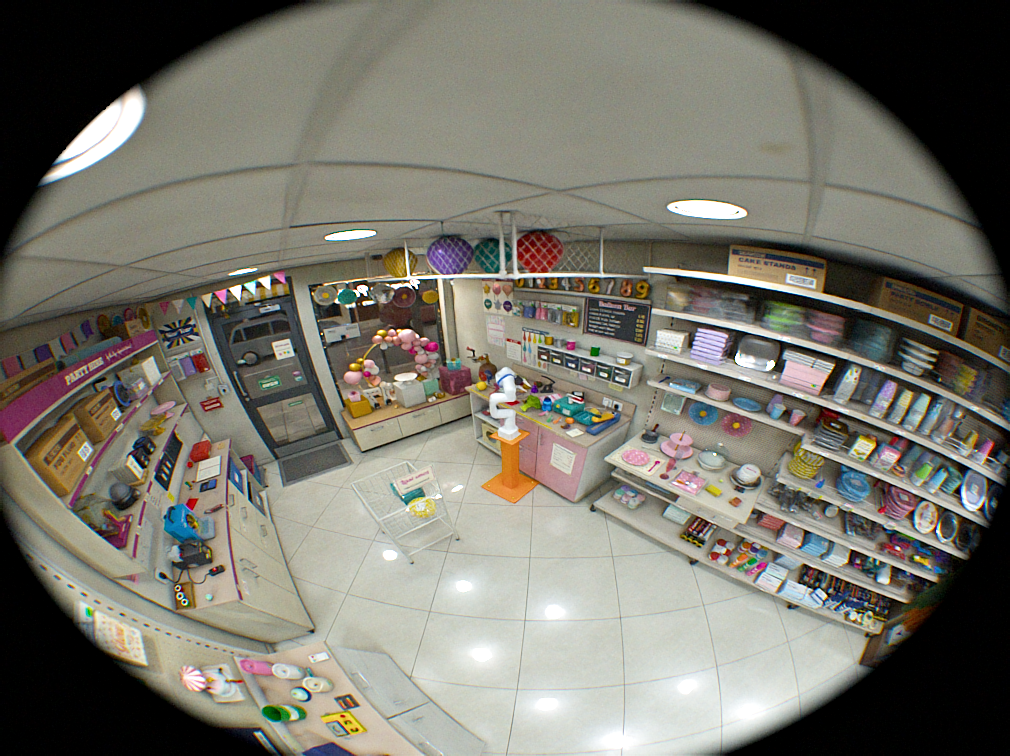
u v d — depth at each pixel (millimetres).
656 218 845
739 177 304
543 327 2617
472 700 670
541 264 1470
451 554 1861
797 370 941
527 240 1394
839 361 909
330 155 282
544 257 1427
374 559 1762
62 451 269
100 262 262
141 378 1029
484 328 3300
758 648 637
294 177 327
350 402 3071
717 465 1503
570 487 2227
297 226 740
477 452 3143
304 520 2065
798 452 1061
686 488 1408
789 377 982
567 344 2333
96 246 184
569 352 2297
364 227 979
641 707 482
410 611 1340
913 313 369
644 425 2089
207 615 544
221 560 841
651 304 1767
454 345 3872
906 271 360
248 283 1863
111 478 609
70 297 309
